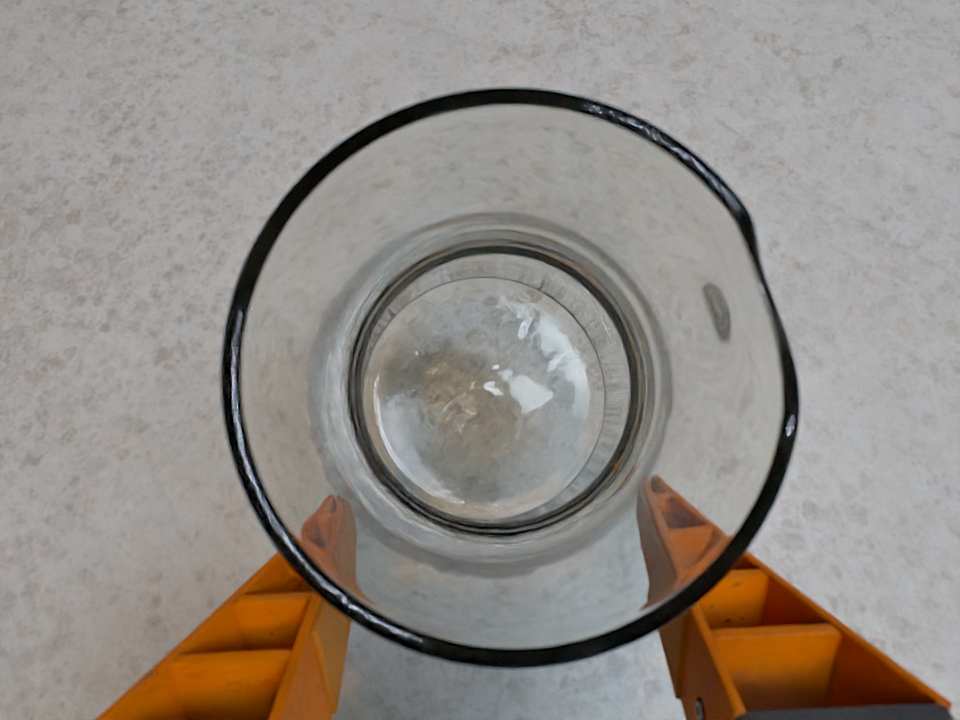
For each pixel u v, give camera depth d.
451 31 0.361
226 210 0.332
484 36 0.360
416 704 0.265
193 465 0.295
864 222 0.322
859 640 0.106
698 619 0.113
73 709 0.267
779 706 0.117
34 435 0.300
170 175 0.338
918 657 0.266
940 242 0.318
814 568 0.276
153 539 0.286
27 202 0.336
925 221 0.322
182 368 0.308
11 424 0.302
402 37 0.361
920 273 0.314
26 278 0.323
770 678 0.114
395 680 0.267
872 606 0.272
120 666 0.271
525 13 0.363
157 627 0.275
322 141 0.342
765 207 0.326
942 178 0.328
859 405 0.296
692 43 0.355
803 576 0.276
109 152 0.343
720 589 0.124
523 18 0.362
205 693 0.116
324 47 0.360
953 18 0.356
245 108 0.349
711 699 0.106
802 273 0.315
